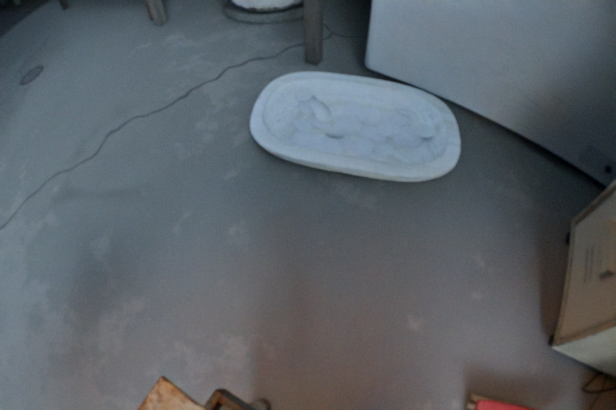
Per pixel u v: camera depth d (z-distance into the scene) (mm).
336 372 528
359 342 557
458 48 707
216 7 1297
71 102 985
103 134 876
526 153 790
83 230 698
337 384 516
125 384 509
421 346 544
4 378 475
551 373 473
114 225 704
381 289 611
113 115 920
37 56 1261
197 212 718
